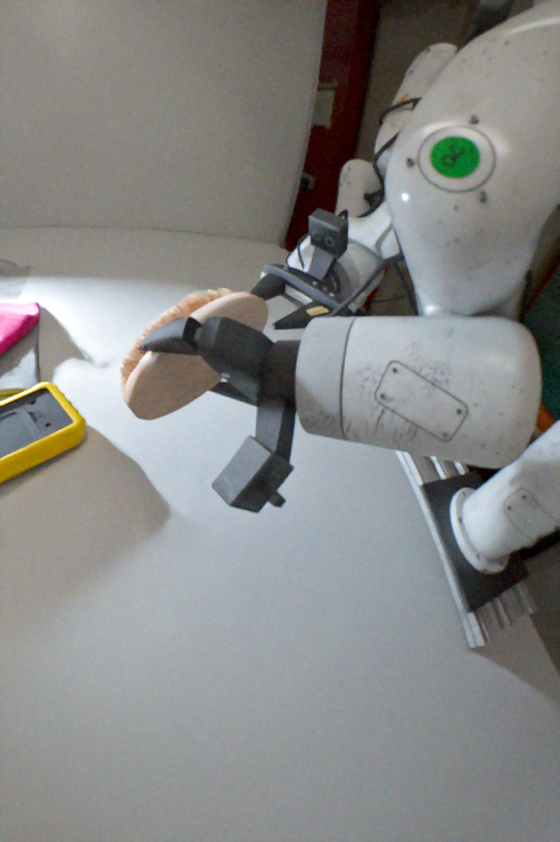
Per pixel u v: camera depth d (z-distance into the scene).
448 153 0.054
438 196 0.063
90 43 0.559
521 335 0.057
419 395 0.099
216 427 0.386
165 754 0.146
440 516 0.229
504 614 0.121
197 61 0.564
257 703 0.167
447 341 0.089
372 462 0.328
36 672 0.204
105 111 0.692
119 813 0.110
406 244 0.092
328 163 1.352
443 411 0.088
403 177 0.076
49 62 0.601
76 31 0.536
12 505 0.319
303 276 0.321
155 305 0.593
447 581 0.189
